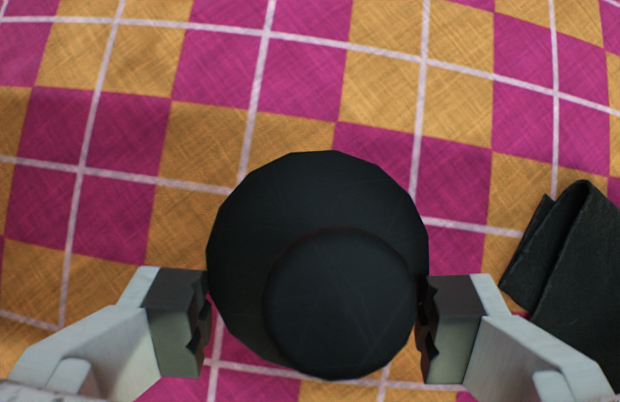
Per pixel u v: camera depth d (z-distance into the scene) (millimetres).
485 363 82
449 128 220
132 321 81
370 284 62
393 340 63
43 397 51
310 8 222
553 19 229
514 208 218
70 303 205
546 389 61
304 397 206
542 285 210
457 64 223
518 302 211
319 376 63
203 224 211
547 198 217
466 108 221
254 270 96
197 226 211
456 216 216
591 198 201
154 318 85
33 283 205
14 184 209
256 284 96
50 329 204
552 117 223
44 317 204
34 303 205
